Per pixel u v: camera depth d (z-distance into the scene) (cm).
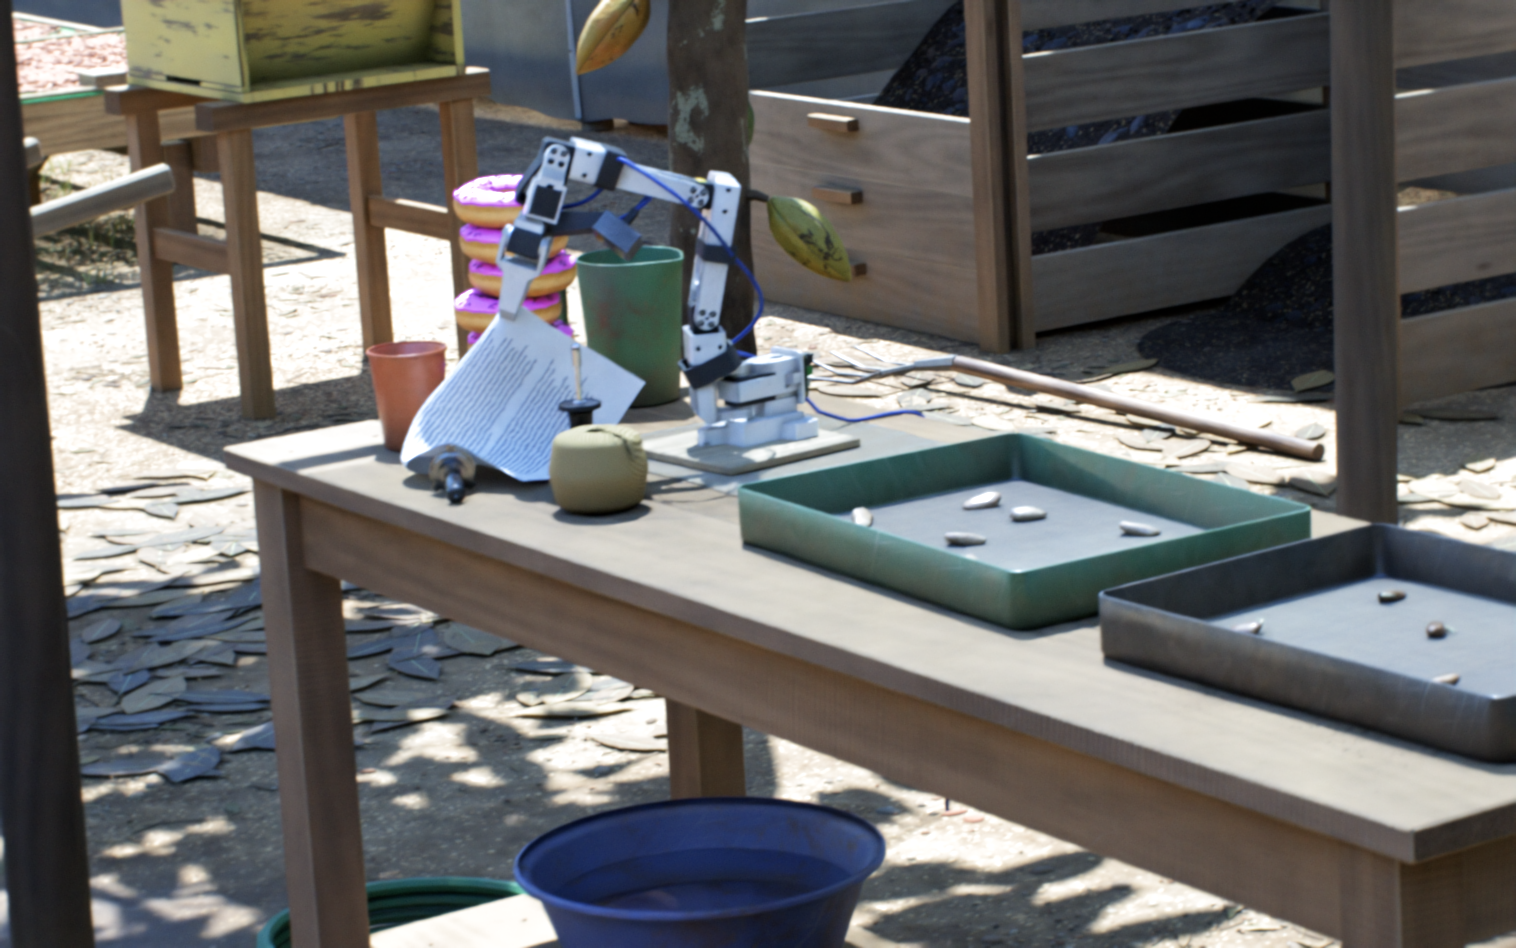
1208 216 876.8
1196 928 457.6
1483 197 715.2
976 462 359.4
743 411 380.5
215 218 1020.8
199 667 593.8
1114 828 292.4
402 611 616.9
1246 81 817.9
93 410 787.1
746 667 330.3
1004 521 345.4
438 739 549.7
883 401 752.9
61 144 926.8
